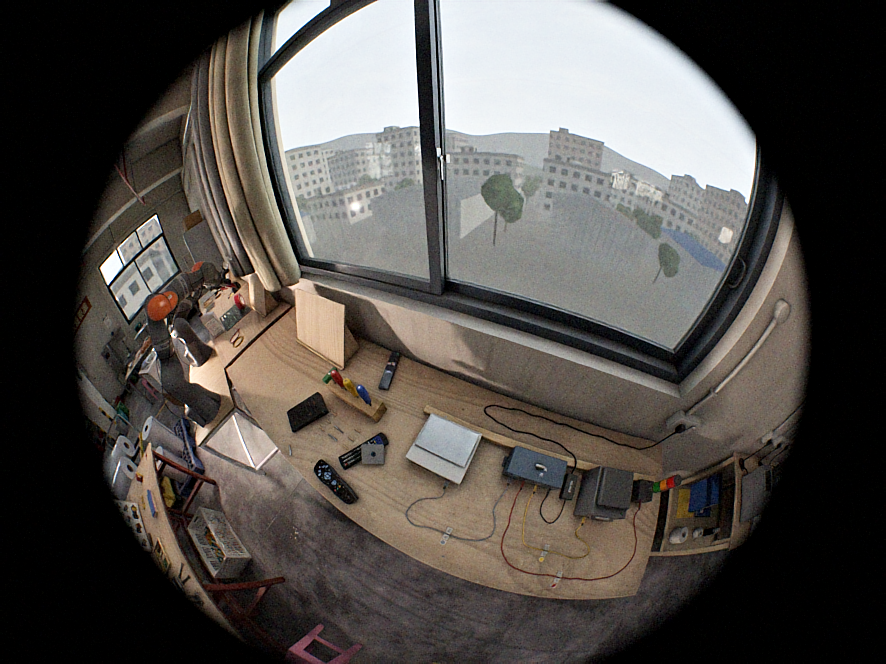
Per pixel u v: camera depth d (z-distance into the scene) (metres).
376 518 0.500
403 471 0.625
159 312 0.387
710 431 0.361
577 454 0.614
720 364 0.261
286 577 0.523
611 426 0.669
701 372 0.337
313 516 0.954
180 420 1.108
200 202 1.351
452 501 0.549
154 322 0.392
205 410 0.696
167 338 0.468
